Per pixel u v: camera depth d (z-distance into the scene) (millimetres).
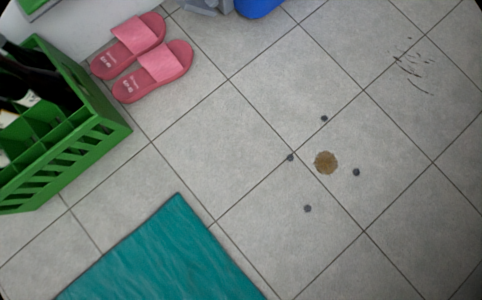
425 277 543
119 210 565
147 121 599
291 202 569
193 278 536
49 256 548
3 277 539
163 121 599
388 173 581
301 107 606
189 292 532
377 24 644
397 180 578
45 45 475
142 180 576
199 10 537
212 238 546
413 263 548
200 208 566
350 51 631
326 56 628
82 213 563
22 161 516
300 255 551
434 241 556
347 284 541
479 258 549
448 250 553
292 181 577
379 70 623
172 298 530
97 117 452
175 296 530
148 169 580
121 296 530
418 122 601
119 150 587
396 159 586
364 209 567
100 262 537
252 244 554
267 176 579
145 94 604
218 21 643
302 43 634
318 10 650
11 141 540
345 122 600
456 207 568
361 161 585
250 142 591
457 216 565
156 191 572
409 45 635
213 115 602
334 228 560
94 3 527
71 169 531
